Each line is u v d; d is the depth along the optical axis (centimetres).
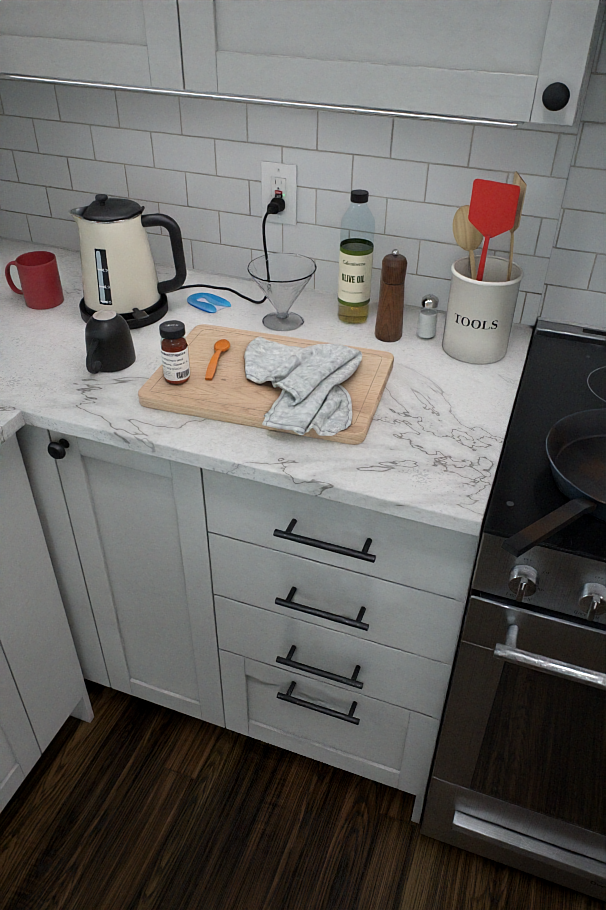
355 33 103.2
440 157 139.0
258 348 134.3
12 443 129.5
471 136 135.0
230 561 133.2
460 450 118.0
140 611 154.2
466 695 122.6
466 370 137.8
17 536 136.7
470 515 105.6
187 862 154.9
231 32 109.0
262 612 138.4
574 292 144.5
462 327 136.2
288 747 162.7
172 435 120.5
